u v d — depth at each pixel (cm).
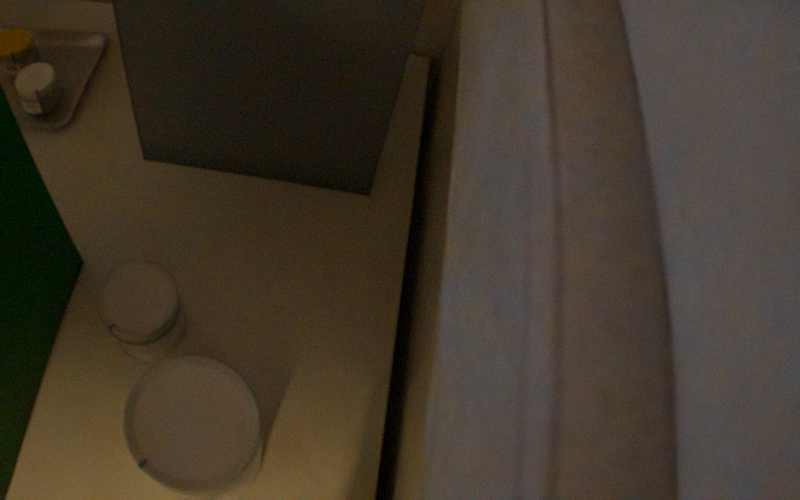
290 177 71.7
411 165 77.3
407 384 65.0
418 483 49.7
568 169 20.4
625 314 18.1
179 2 49.2
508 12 29.8
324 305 66.3
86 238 64.4
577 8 25.3
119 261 64.0
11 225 44.8
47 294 54.6
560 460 15.6
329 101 59.8
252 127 64.1
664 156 20.6
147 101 61.1
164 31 52.3
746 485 12.9
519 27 27.0
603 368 17.1
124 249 64.8
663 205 20.2
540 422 16.3
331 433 60.0
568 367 16.9
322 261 68.7
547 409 16.2
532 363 17.9
